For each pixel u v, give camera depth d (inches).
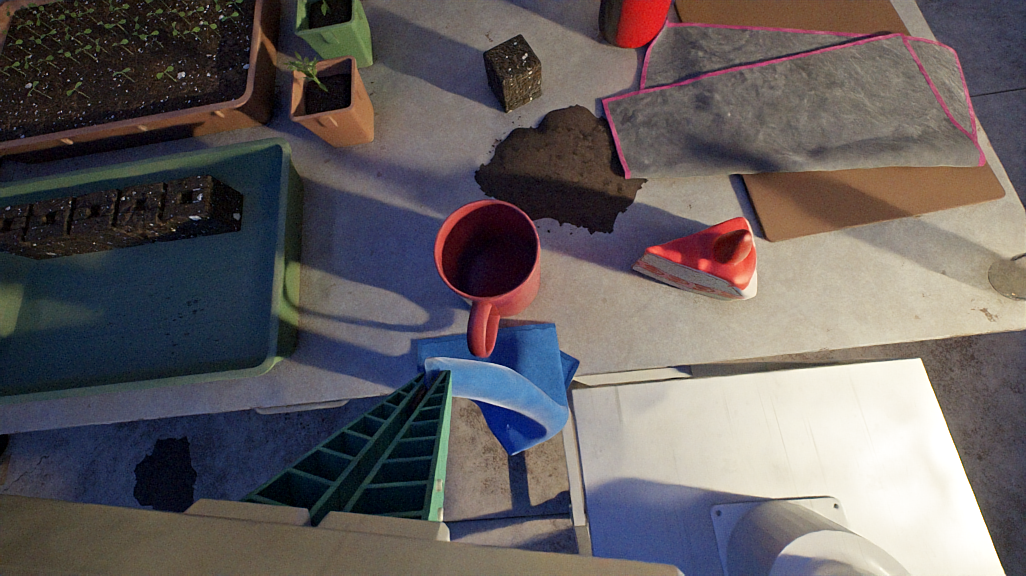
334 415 48.16
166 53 17.24
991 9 52.30
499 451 44.82
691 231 14.08
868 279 12.94
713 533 15.02
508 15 17.76
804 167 13.69
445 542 1.98
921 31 15.12
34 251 15.96
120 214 14.80
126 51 17.53
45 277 16.72
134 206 14.94
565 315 13.81
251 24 17.06
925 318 12.43
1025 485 38.31
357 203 16.05
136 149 18.25
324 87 14.22
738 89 15.00
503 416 12.77
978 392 40.84
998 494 38.37
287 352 13.85
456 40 17.73
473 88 16.90
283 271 13.34
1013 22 51.43
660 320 13.38
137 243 16.25
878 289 12.82
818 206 13.60
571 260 14.32
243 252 15.88
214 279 15.71
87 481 49.63
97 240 15.55
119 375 14.96
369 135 16.33
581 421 16.65
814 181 13.85
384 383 13.92
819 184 13.80
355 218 15.87
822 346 12.56
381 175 16.27
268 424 48.84
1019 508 37.89
